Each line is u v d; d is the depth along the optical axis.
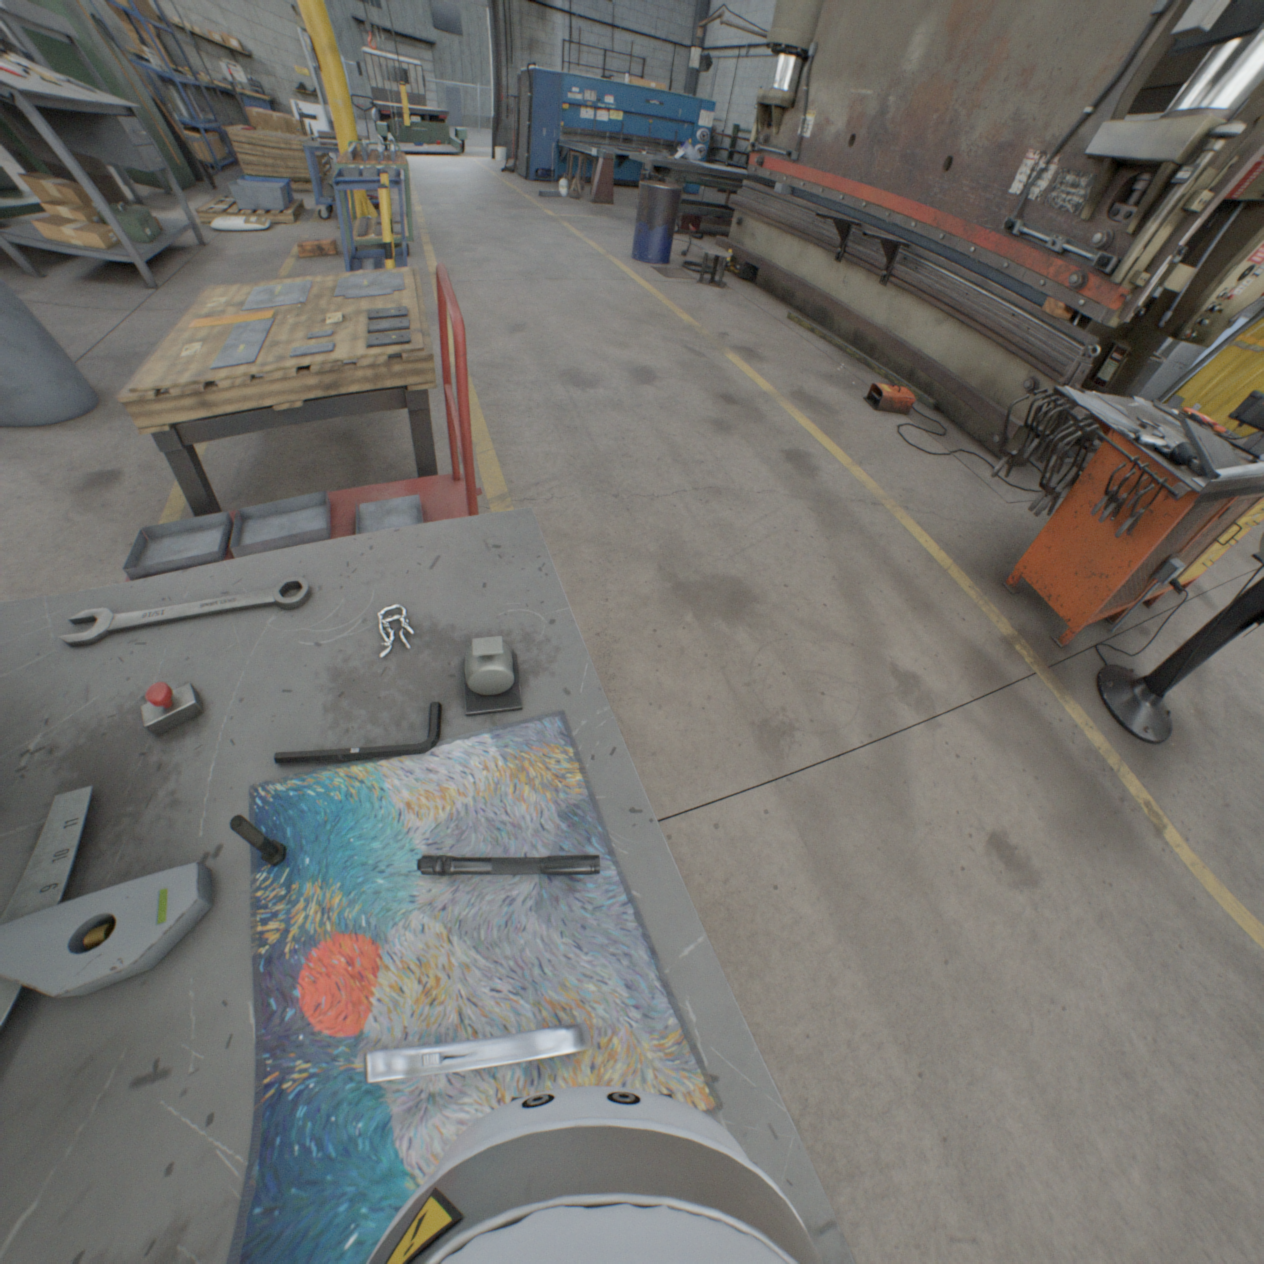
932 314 3.429
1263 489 1.796
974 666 1.928
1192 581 2.575
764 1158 0.290
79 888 0.314
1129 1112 1.012
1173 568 1.894
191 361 1.439
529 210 6.595
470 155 12.735
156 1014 0.280
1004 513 2.771
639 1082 0.313
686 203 6.781
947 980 1.181
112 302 3.068
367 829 0.393
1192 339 2.753
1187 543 1.898
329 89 4.266
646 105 8.761
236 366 1.440
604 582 1.894
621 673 1.652
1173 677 1.746
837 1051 1.053
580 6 10.511
